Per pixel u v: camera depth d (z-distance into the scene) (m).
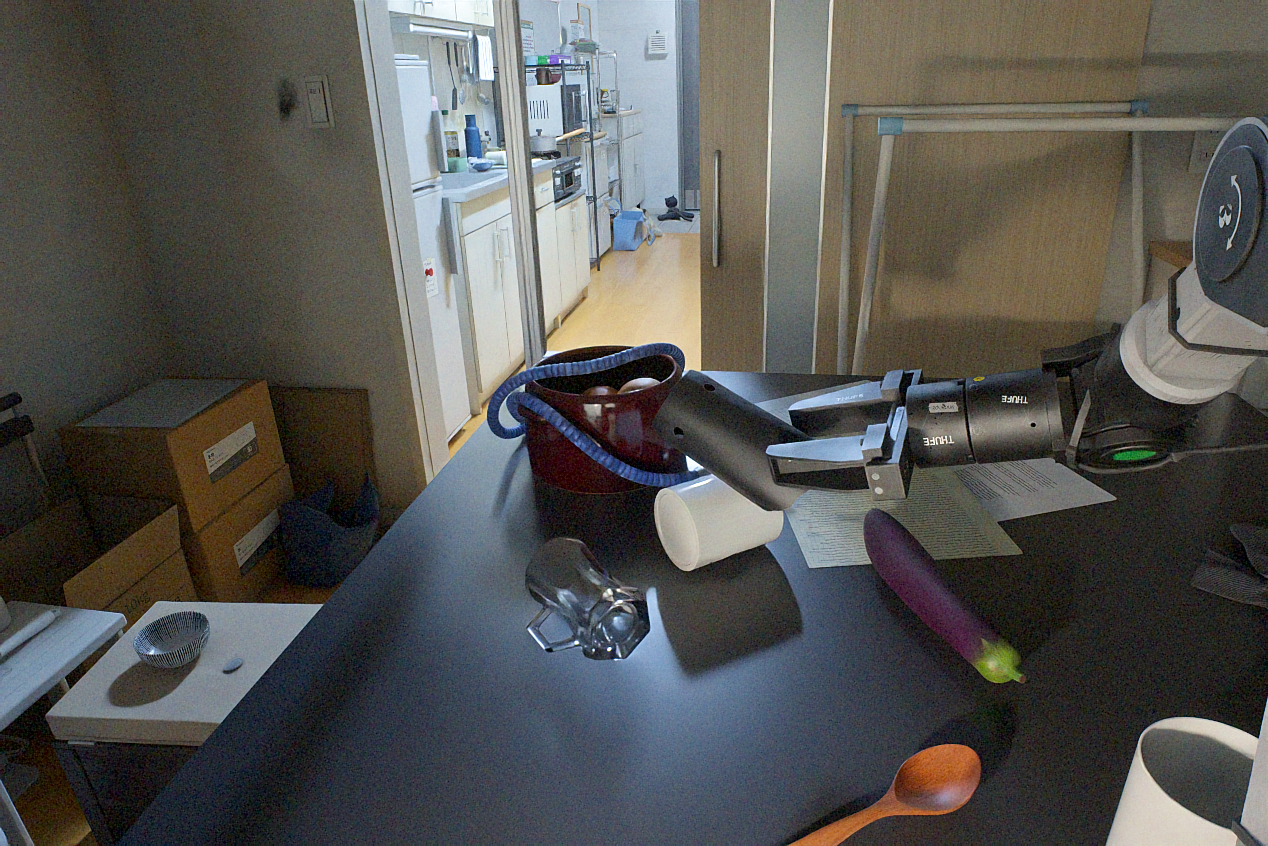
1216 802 0.435
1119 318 1.752
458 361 2.843
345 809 0.510
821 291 1.803
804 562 0.755
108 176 1.991
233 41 1.864
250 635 1.227
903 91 1.610
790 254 1.797
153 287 2.160
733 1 1.601
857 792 0.509
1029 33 1.527
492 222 3.110
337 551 2.047
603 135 5.539
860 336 1.431
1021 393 0.485
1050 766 0.520
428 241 2.563
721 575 0.740
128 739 1.075
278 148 1.951
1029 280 1.711
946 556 0.753
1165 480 0.872
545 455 0.896
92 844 1.353
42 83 1.788
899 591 0.674
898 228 1.718
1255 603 0.658
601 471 0.875
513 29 1.075
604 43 7.031
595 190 5.171
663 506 0.757
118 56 1.929
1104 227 1.640
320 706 0.598
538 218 3.679
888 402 0.571
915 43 1.571
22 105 1.742
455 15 3.173
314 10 1.802
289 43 1.842
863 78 1.614
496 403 0.919
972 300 1.750
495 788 0.523
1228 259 0.250
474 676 0.625
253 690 0.616
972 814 0.489
